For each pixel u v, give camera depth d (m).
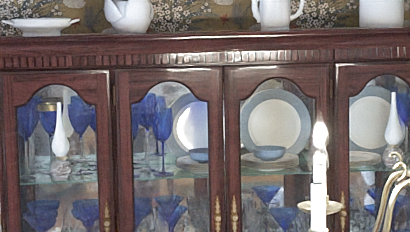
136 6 3.209
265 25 3.326
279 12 3.303
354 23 3.661
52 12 3.547
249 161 3.430
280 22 3.311
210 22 3.607
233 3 3.607
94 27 3.568
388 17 3.319
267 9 3.309
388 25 3.323
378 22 3.324
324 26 3.651
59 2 3.545
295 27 3.641
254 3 3.340
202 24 3.605
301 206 1.772
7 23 3.232
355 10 3.655
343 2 3.647
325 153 1.492
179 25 3.597
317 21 3.646
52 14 3.548
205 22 3.605
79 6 3.554
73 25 3.560
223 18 3.610
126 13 3.222
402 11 3.351
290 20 3.359
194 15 3.598
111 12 3.259
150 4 3.305
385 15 3.318
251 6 3.615
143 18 3.235
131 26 3.237
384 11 3.316
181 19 3.595
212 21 3.608
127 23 3.233
